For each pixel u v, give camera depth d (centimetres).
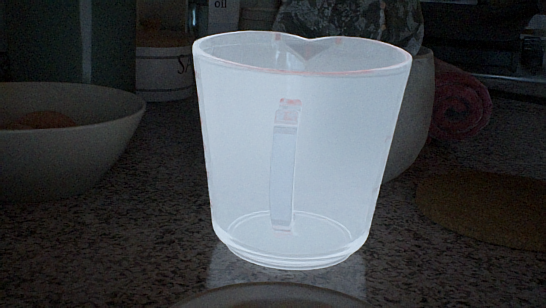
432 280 34.3
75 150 39.1
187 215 41.1
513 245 38.6
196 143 57.1
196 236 38.0
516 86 95.7
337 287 33.0
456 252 37.9
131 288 31.7
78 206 41.5
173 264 34.4
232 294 27.5
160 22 73.5
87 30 56.2
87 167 40.8
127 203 42.5
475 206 42.8
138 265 34.1
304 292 28.0
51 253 34.9
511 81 100.0
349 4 44.9
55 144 38.0
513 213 41.9
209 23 83.1
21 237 36.6
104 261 34.3
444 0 163.4
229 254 36.0
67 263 33.9
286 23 46.0
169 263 34.5
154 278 32.8
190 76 74.6
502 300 32.6
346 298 27.5
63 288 31.3
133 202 42.7
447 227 41.0
